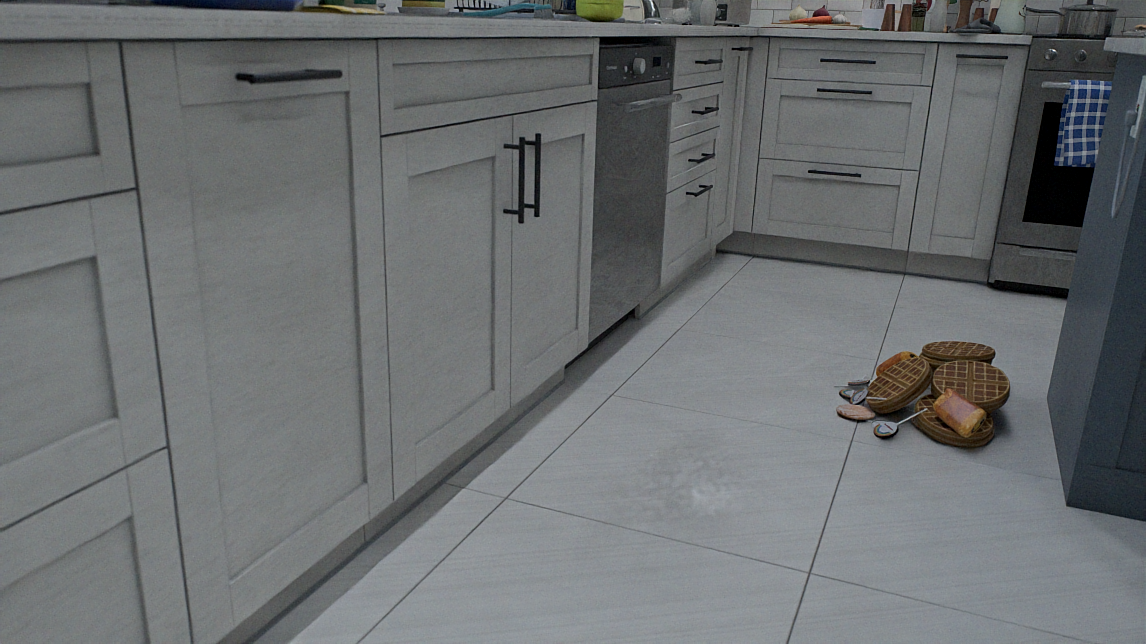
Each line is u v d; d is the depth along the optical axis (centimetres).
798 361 264.1
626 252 256.4
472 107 163.5
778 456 205.0
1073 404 197.9
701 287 336.0
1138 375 175.5
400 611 147.7
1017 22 330.2
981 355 229.3
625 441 210.3
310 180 126.8
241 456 122.3
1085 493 184.8
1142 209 167.0
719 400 235.0
